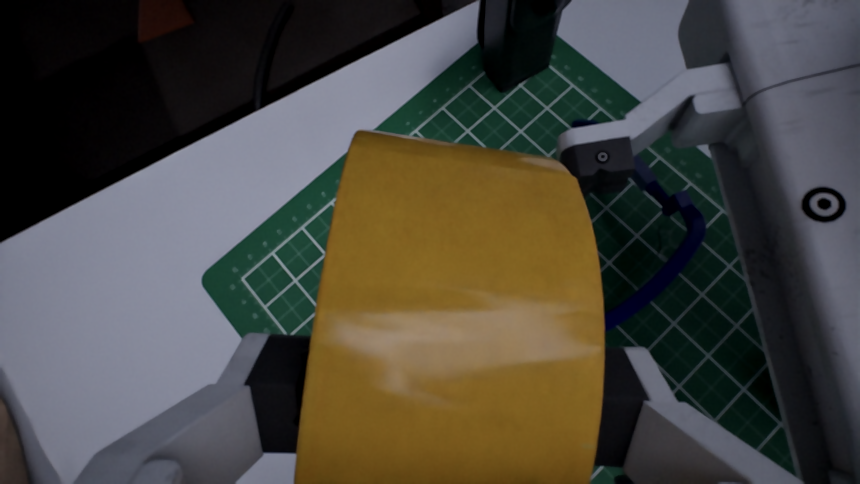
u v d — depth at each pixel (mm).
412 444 78
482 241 88
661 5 349
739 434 266
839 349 100
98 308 320
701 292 288
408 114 338
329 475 78
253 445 90
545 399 80
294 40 1104
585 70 336
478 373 80
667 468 83
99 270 327
